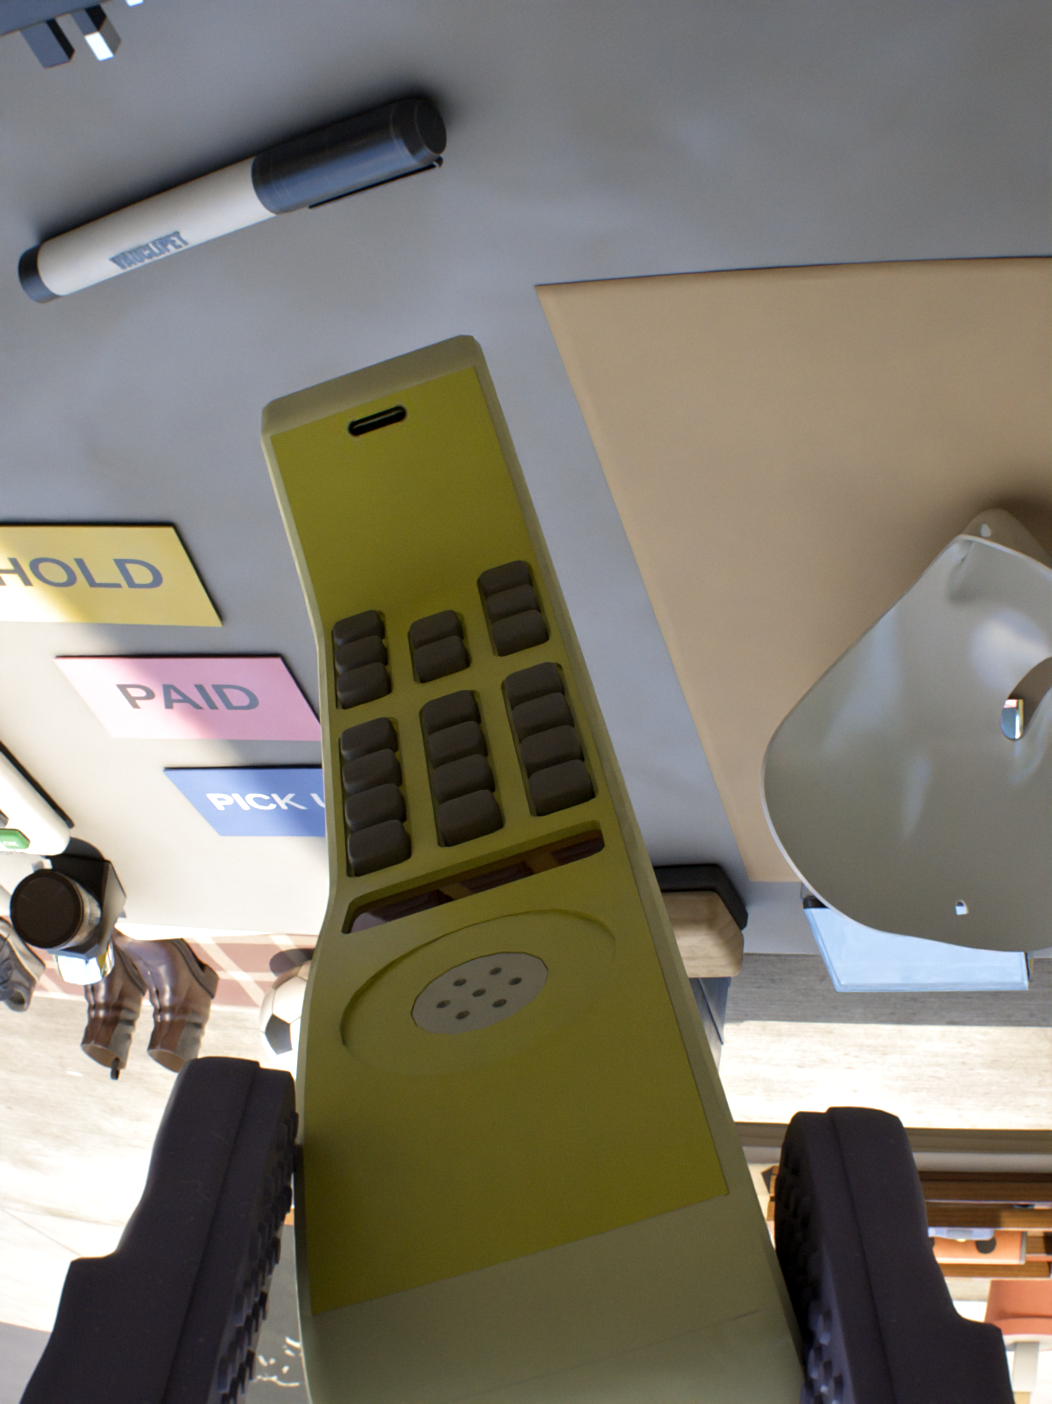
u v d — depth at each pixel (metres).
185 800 0.765
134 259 0.442
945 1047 2.908
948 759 0.546
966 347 0.450
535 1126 0.162
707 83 0.386
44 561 0.606
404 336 0.482
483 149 0.416
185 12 0.385
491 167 0.421
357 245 0.452
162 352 0.501
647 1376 0.141
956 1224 2.078
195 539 0.585
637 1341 0.142
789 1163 0.162
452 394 0.310
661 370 0.479
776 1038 2.970
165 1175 0.146
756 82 0.384
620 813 0.228
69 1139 4.439
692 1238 0.146
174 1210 0.140
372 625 0.295
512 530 0.304
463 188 0.429
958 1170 2.111
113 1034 3.006
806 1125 0.162
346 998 0.194
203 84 0.406
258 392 0.512
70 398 0.525
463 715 0.262
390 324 0.478
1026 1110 3.149
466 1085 0.171
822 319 0.450
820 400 0.479
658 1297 0.143
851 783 0.533
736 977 2.755
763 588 0.562
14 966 3.086
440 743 0.257
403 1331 0.146
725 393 0.483
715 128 0.399
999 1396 0.125
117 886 0.854
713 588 0.566
